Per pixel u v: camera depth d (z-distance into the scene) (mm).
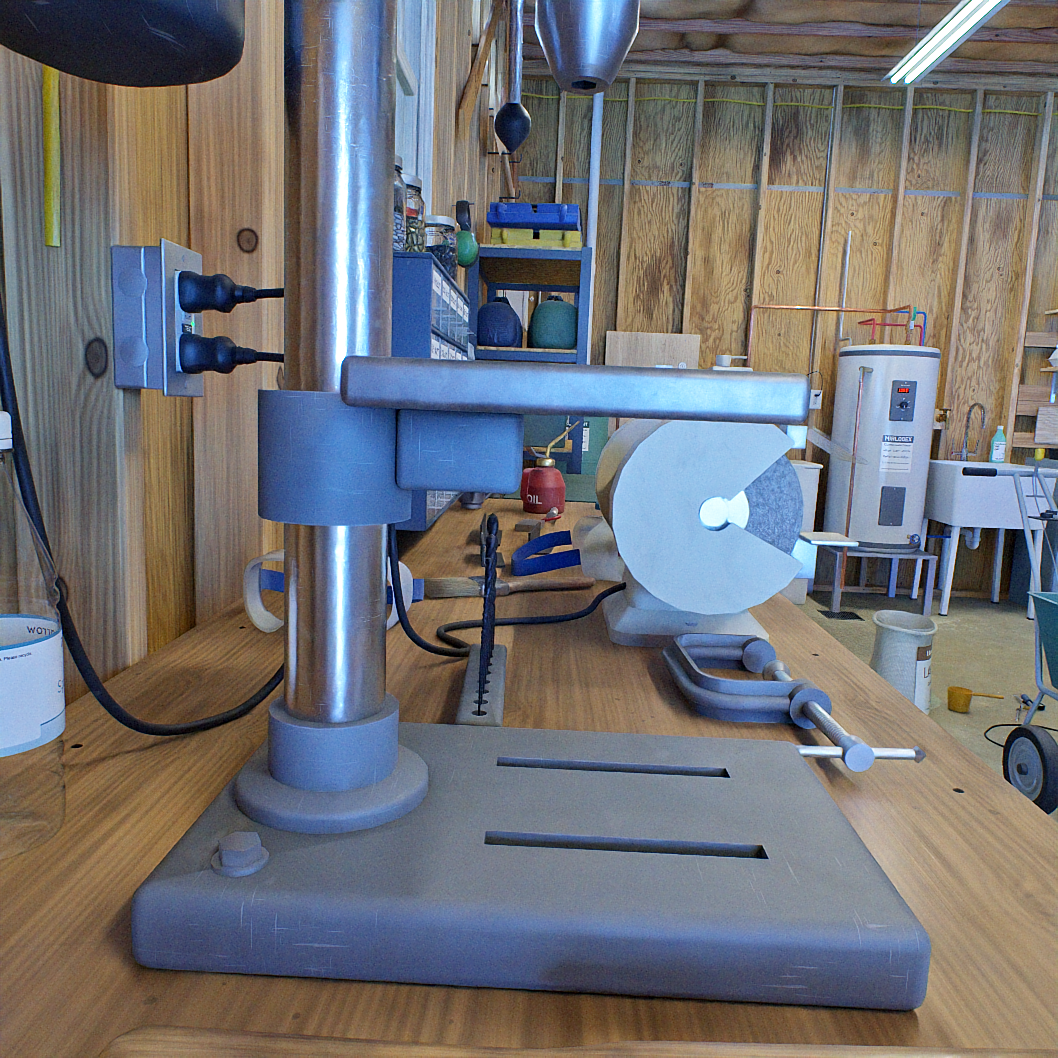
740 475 712
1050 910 394
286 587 385
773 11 4380
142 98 858
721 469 711
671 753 470
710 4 4351
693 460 711
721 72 5074
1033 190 5152
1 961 330
